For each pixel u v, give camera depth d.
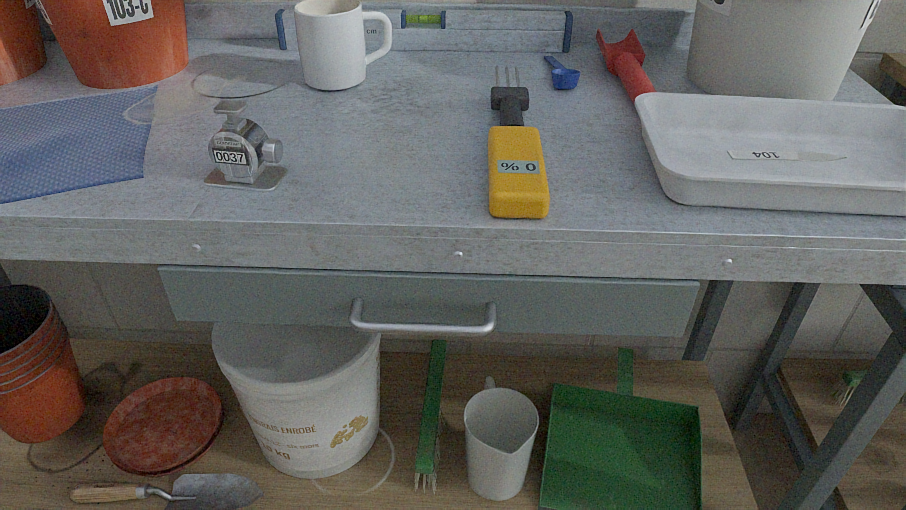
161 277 0.546
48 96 0.719
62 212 0.519
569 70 0.731
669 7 0.842
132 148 0.609
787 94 0.668
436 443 1.014
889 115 0.604
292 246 0.522
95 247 0.533
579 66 0.785
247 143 0.522
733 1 0.644
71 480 0.979
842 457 0.703
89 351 1.209
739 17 0.646
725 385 1.325
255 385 0.817
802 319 1.127
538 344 1.269
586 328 0.561
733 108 0.615
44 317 1.047
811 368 1.207
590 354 1.281
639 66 0.709
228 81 0.748
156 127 0.648
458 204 0.528
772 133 0.622
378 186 0.551
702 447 1.035
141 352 1.208
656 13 0.825
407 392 1.132
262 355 0.860
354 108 0.683
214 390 1.086
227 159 0.531
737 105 0.614
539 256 0.517
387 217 0.512
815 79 0.656
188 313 0.573
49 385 0.980
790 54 0.638
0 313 1.031
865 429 0.668
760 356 1.233
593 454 1.019
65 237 0.527
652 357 1.279
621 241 0.503
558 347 1.272
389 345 1.291
